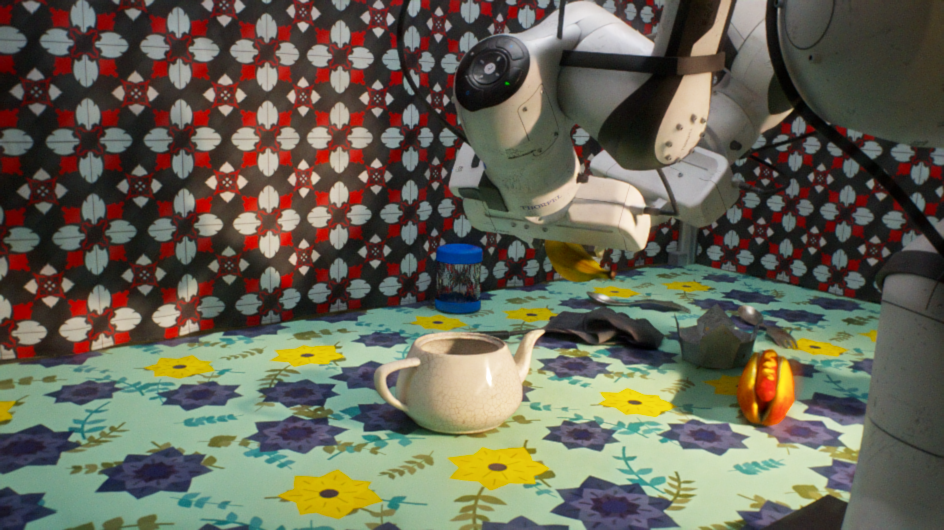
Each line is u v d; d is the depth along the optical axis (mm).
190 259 1094
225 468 715
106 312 1032
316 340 1095
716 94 945
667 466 748
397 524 632
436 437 797
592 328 1151
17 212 947
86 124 974
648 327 1142
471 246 1269
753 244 1604
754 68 876
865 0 301
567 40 692
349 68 1179
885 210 1387
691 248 1677
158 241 1050
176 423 807
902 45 296
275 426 809
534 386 947
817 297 1434
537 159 720
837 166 1443
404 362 786
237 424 811
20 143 933
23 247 957
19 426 784
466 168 820
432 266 1335
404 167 1252
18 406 832
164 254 1058
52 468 700
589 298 1375
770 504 680
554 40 687
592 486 705
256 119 1101
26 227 954
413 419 806
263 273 1149
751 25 868
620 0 1486
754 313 1275
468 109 678
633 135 660
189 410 841
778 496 694
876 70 306
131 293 1049
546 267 1494
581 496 686
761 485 714
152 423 805
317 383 933
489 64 675
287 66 1118
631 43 682
